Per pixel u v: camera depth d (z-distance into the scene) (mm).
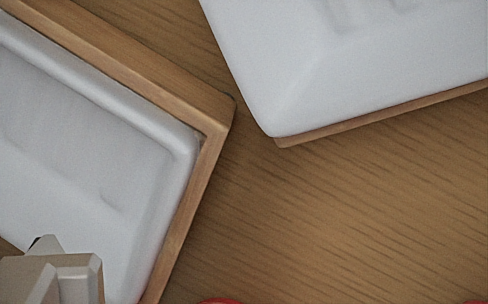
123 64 431
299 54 402
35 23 441
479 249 435
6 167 487
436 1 379
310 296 481
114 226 479
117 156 464
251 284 492
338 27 397
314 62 403
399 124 430
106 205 480
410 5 381
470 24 366
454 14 375
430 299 454
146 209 467
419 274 452
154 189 460
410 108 383
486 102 410
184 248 501
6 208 478
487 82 367
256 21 394
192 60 460
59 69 427
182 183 424
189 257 502
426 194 436
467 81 355
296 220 468
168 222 435
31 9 439
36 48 432
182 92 433
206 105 433
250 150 465
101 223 479
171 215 434
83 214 480
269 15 397
